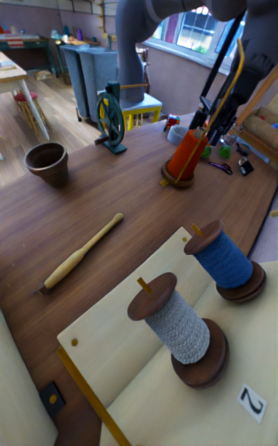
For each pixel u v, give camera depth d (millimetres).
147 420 114
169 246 300
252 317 132
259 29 180
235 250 162
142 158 453
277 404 68
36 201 330
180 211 371
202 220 368
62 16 2300
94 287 261
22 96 1278
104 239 310
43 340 204
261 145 610
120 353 198
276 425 62
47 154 321
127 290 249
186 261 289
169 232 338
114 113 324
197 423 87
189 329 119
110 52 1139
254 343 108
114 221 314
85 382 106
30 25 2186
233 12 236
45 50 2616
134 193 379
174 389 125
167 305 127
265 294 142
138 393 150
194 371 108
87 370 181
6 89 983
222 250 164
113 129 387
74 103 2208
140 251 308
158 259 284
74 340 196
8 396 136
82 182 375
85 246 278
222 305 186
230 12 235
